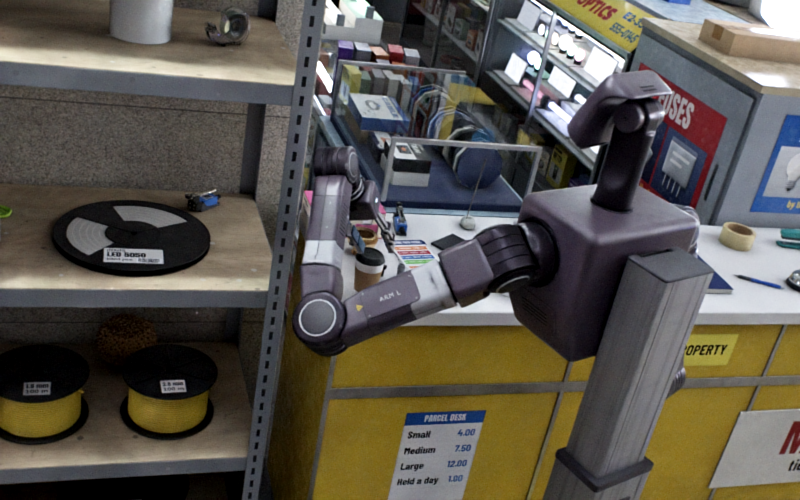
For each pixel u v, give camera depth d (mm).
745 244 2702
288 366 2517
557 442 2436
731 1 3814
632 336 1595
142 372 2152
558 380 2325
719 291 2428
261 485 2854
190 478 2683
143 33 1773
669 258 1600
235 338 2540
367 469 2289
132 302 1860
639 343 1585
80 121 2145
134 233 2025
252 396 2677
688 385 2465
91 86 1627
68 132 2150
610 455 1700
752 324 2399
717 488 2728
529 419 2364
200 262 1988
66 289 1806
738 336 2431
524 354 2249
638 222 1623
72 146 2168
